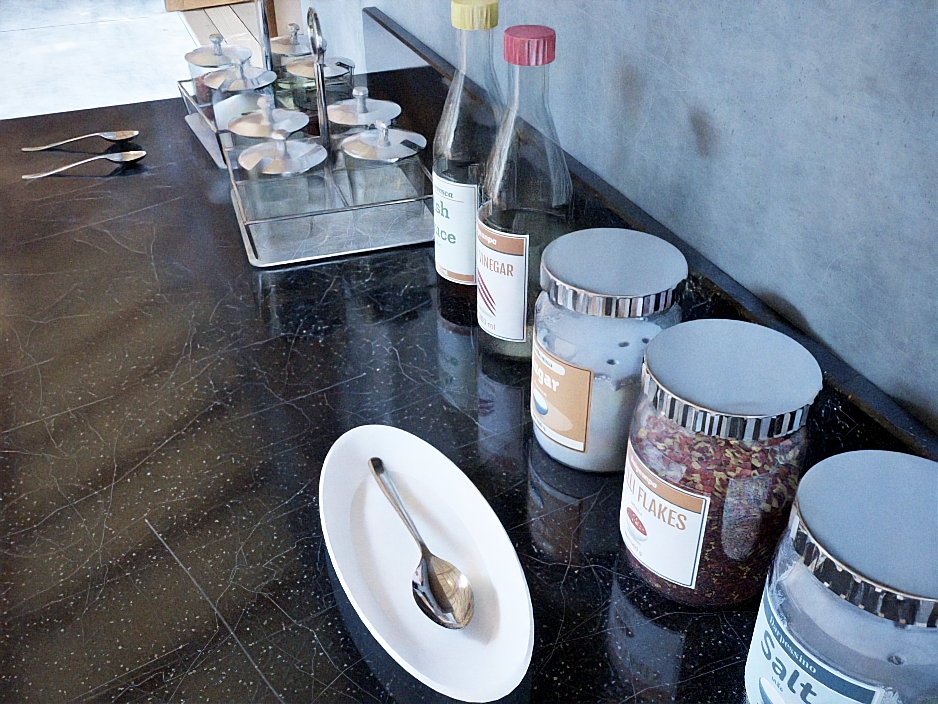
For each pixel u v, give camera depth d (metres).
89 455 0.569
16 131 1.029
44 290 0.737
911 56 0.423
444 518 0.515
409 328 0.687
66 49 4.472
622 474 0.552
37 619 0.465
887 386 0.483
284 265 0.769
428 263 0.770
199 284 0.743
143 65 4.251
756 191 0.547
